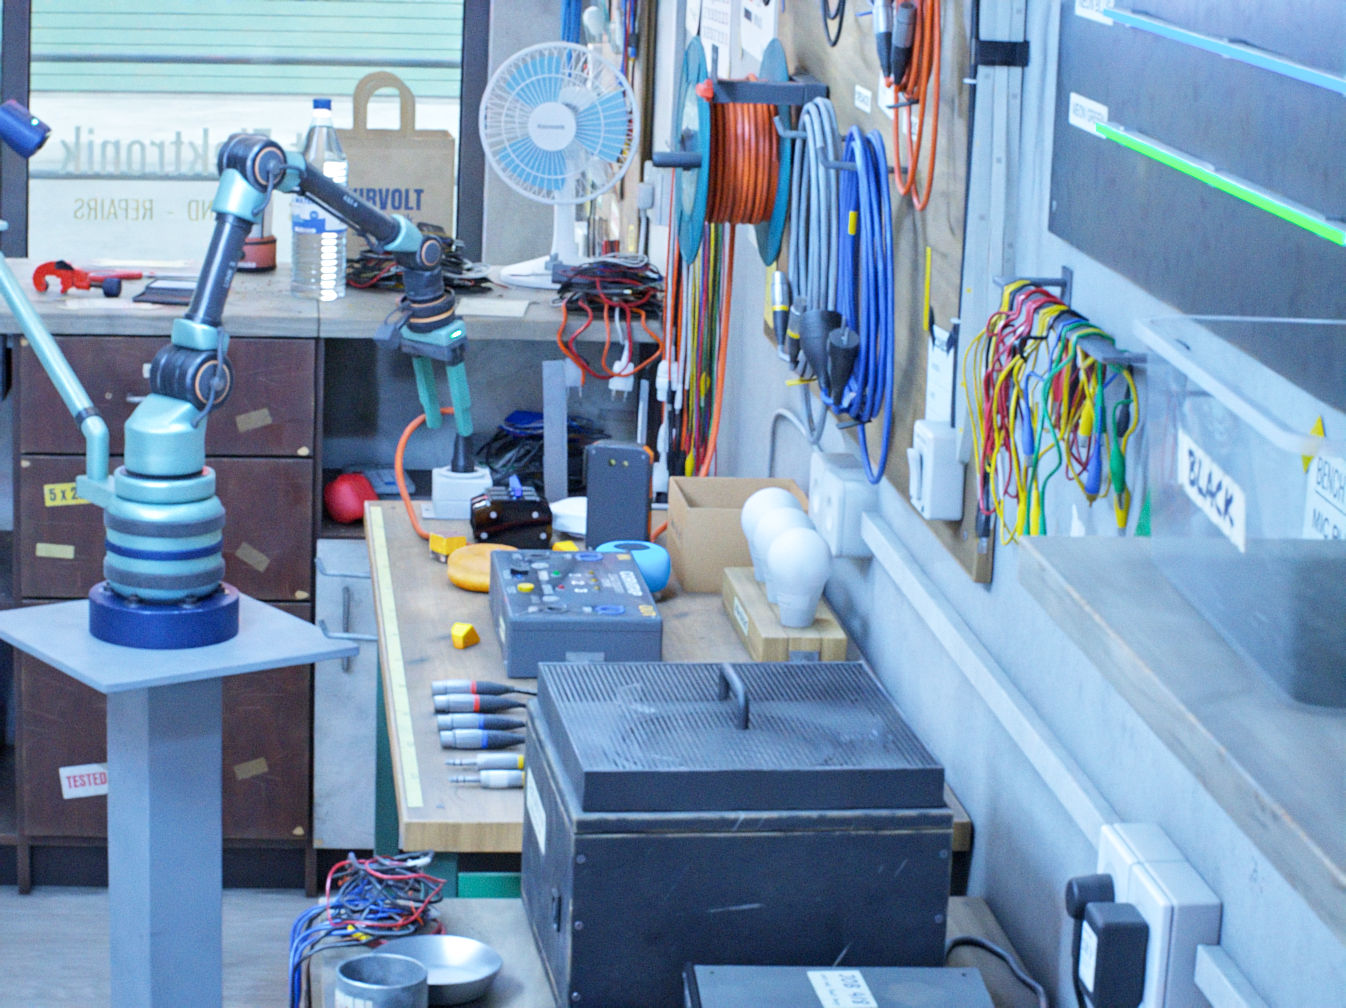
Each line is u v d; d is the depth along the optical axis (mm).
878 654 3388
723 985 2389
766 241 3804
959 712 2987
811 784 2471
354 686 4975
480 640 3447
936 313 3027
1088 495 2392
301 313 4861
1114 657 1302
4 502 5350
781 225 3701
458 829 2851
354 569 4933
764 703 2760
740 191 3724
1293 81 1970
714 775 2457
